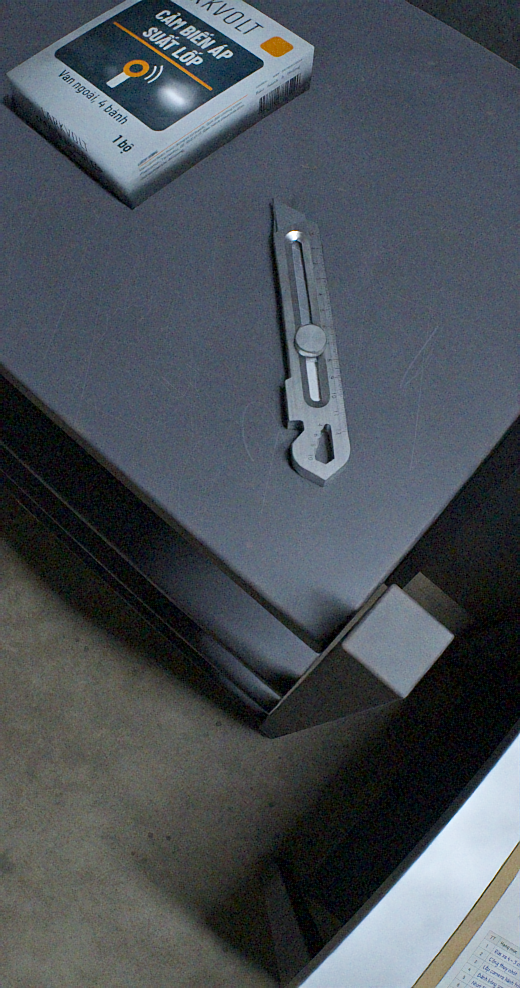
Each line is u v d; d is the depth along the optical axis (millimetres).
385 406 446
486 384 450
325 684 449
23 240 475
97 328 458
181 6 483
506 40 553
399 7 537
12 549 1713
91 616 1677
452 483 434
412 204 484
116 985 1467
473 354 455
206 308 462
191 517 428
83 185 486
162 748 1605
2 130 500
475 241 477
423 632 333
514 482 1117
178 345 455
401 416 445
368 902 722
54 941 1490
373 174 490
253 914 1513
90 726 1615
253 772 1594
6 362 452
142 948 1491
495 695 1440
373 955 688
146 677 1644
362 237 476
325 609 416
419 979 677
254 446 439
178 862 1542
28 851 1542
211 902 1520
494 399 448
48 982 1465
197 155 483
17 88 472
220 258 471
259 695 1147
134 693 1635
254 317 460
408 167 492
